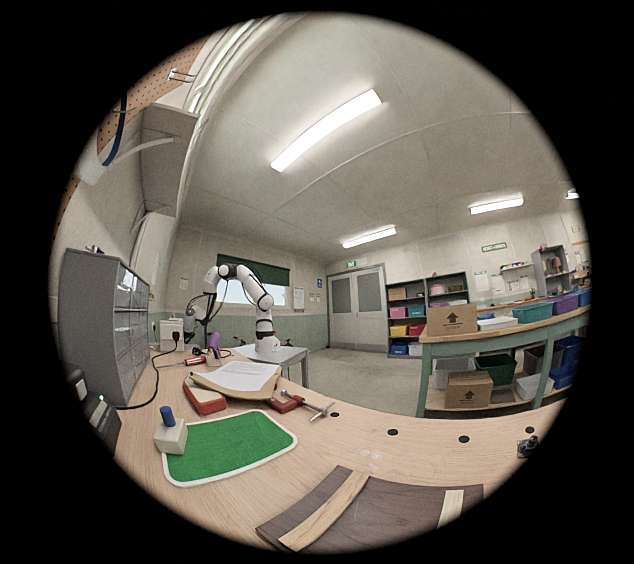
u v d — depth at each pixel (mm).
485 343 667
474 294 2278
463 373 892
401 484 58
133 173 198
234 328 2707
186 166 904
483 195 1356
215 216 2118
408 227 2710
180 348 531
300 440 167
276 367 526
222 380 339
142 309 305
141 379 193
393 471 86
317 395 328
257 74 388
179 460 58
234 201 1859
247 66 295
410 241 3331
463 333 826
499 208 1453
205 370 402
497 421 74
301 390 355
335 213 2383
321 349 4395
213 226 2391
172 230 1460
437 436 120
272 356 832
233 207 1995
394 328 3051
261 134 968
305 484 81
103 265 105
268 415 227
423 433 139
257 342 928
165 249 1283
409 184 1606
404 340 3214
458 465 51
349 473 92
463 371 945
